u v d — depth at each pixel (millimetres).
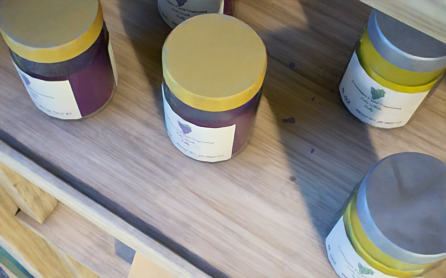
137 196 421
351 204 355
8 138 438
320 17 503
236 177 431
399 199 321
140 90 462
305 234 414
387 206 319
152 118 451
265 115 456
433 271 406
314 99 465
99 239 773
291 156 441
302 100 464
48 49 357
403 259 316
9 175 636
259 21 498
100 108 453
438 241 311
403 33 374
